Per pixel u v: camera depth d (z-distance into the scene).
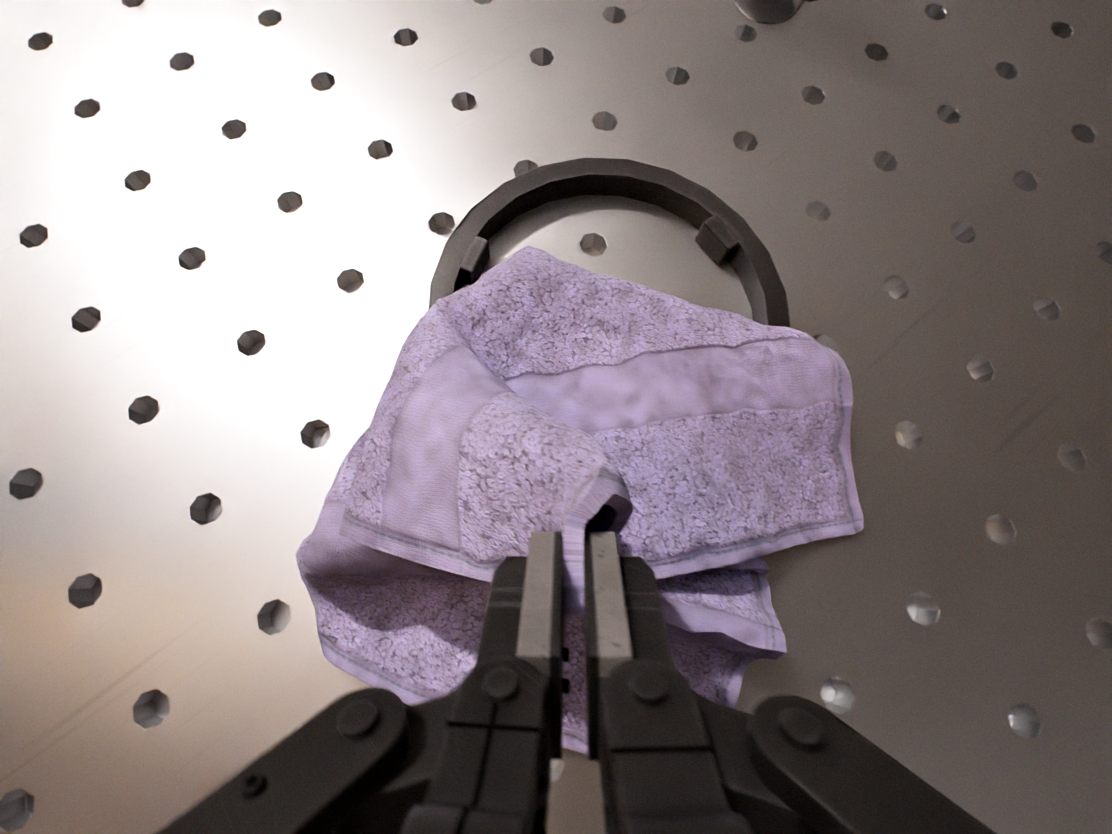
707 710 0.079
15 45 0.277
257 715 0.200
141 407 0.235
